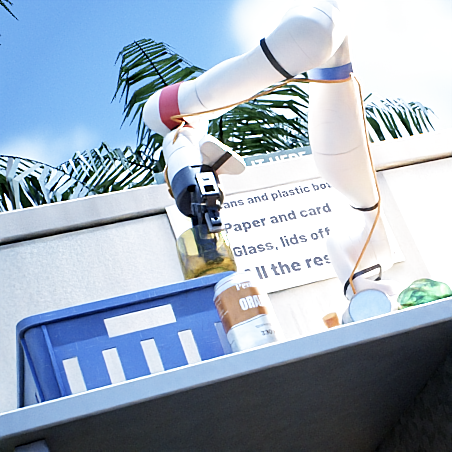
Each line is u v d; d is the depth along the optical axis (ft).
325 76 5.417
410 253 6.966
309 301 6.589
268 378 4.201
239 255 6.607
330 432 5.211
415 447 5.357
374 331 4.300
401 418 5.435
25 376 4.731
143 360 4.475
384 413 5.286
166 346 4.532
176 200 5.319
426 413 5.160
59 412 3.799
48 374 4.339
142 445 4.318
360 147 5.550
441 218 7.175
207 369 4.029
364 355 4.404
